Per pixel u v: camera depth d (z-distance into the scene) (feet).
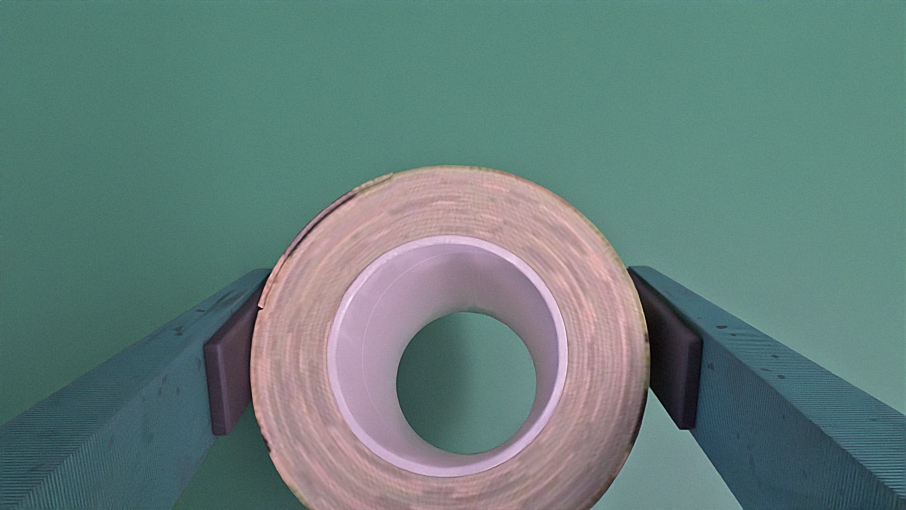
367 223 0.284
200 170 0.678
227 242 0.659
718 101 0.712
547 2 0.738
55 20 0.717
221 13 0.724
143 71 0.704
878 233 0.679
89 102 0.693
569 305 0.269
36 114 0.689
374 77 0.709
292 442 0.262
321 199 0.673
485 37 0.725
